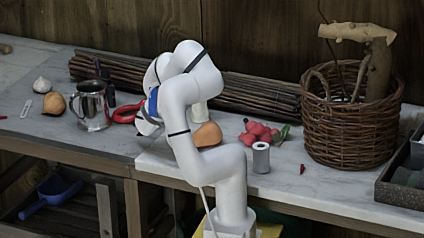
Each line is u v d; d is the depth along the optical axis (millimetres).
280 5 3460
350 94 3252
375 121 3019
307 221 3509
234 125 3327
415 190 2881
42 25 3893
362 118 3008
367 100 3098
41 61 3771
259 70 3594
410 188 2888
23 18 3915
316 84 3526
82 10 3791
